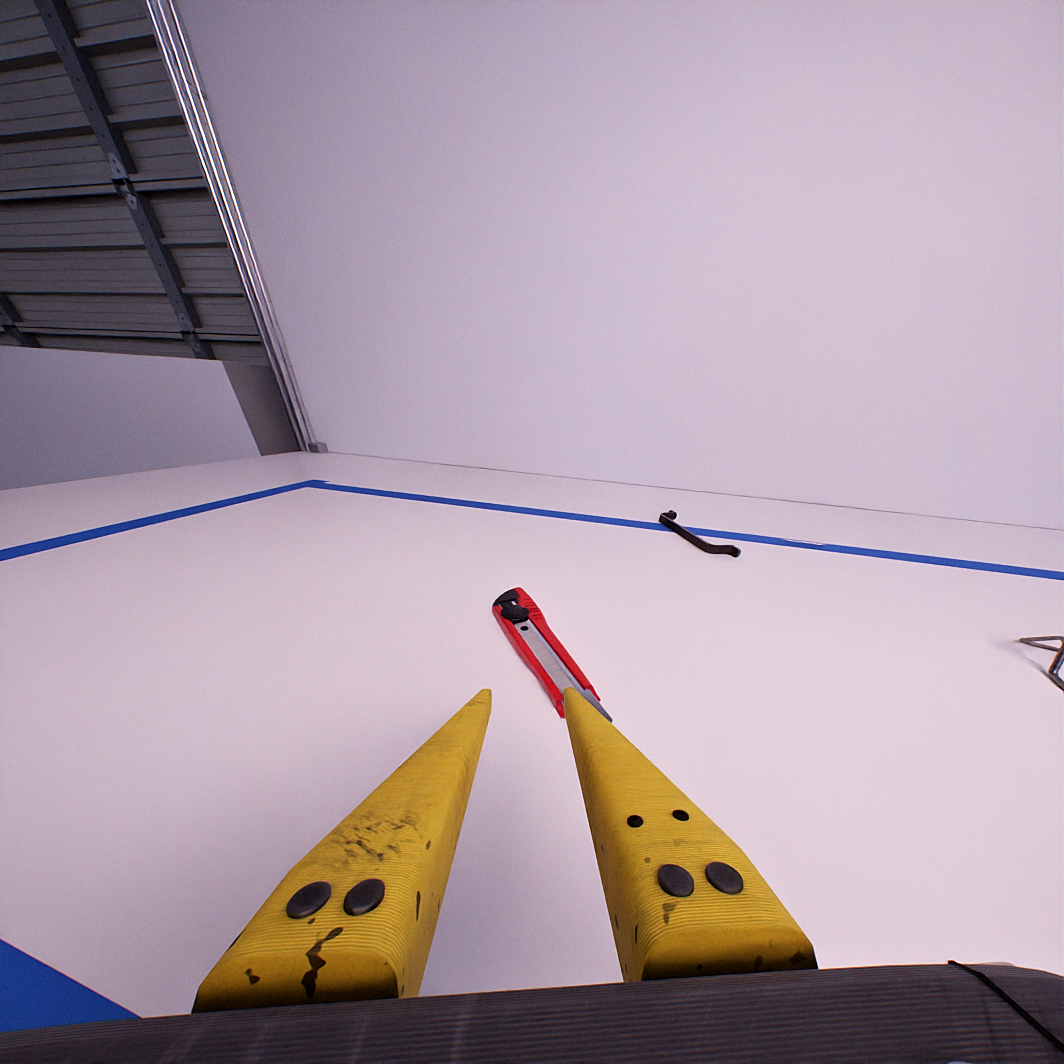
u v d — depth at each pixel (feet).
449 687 0.681
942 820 0.507
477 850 0.442
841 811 0.511
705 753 0.583
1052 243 1.440
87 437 3.019
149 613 0.836
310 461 2.526
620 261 1.794
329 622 0.844
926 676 0.790
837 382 1.861
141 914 0.372
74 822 0.444
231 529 1.322
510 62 1.511
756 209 1.582
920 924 0.401
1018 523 2.028
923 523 1.957
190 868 0.409
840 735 0.631
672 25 1.362
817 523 1.838
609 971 0.355
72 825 0.441
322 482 2.014
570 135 1.589
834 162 1.456
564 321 1.999
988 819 0.512
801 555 1.415
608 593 1.047
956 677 0.793
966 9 1.205
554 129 1.591
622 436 2.282
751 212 1.590
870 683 0.759
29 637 0.739
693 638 0.869
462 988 0.339
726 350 1.897
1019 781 0.570
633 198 1.655
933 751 0.612
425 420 2.550
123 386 2.816
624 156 1.586
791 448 2.089
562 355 2.100
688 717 0.648
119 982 0.330
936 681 0.777
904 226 1.507
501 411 2.379
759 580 1.186
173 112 3.830
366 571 1.085
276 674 0.686
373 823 0.182
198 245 4.582
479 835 0.457
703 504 2.059
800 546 1.507
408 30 1.528
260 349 5.243
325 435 2.833
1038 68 1.234
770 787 0.537
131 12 3.522
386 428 2.663
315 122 1.772
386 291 2.131
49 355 2.659
